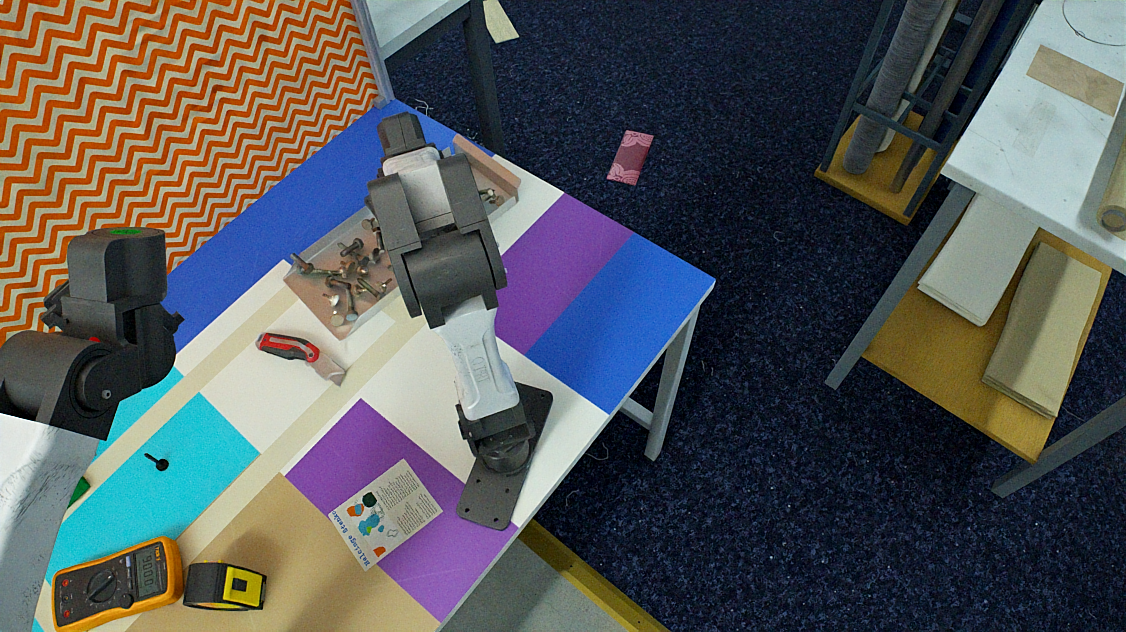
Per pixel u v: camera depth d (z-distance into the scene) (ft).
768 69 8.097
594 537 5.261
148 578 2.593
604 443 5.673
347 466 2.942
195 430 3.064
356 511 2.830
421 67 8.418
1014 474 4.936
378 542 2.756
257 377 3.200
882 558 5.032
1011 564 4.921
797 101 7.772
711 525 5.259
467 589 2.643
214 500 2.879
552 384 3.108
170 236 3.454
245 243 3.650
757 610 4.897
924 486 5.309
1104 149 3.480
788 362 5.983
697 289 3.343
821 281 6.421
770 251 6.638
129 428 3.082
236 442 3.024
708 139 7.495
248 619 2.605
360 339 3.286
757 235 6.750
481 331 2.090
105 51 2.677
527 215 3.647
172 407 3.132
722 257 6.627
